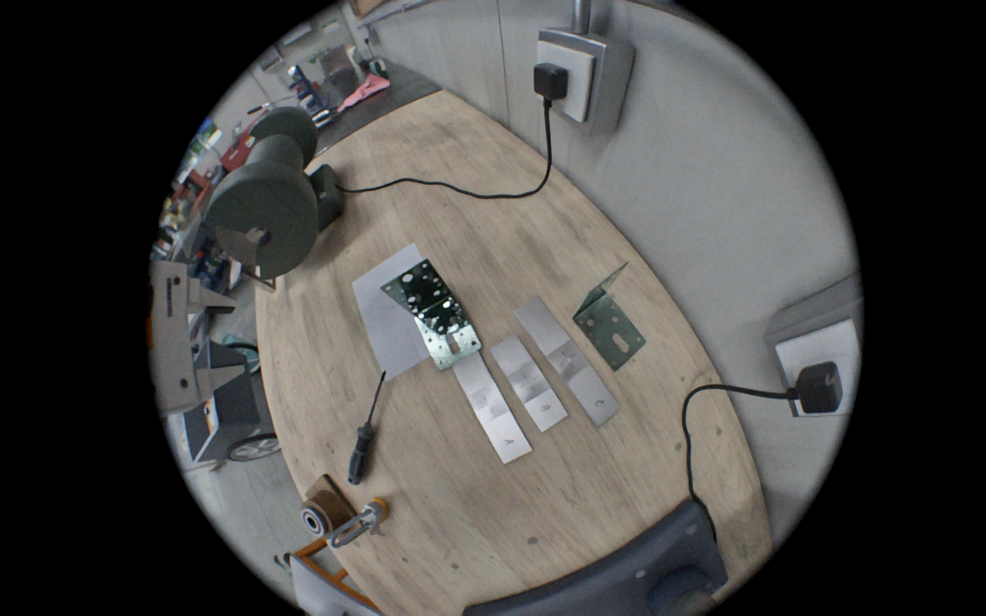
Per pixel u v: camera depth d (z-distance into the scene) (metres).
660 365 0.283
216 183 0.859
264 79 0.990
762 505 0.182
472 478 0.263
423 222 0.375
